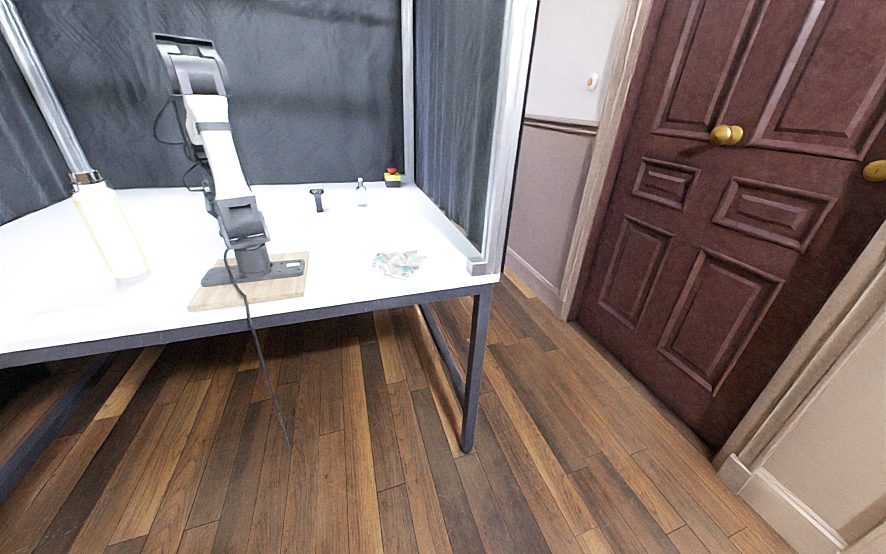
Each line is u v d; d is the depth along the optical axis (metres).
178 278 0.702
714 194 1.103
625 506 1.016
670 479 1.097
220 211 0.620
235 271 0.694
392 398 1.334
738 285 1.067
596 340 1.733
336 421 1.228
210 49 0.623
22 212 0.978
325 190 1.391
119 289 0.654
